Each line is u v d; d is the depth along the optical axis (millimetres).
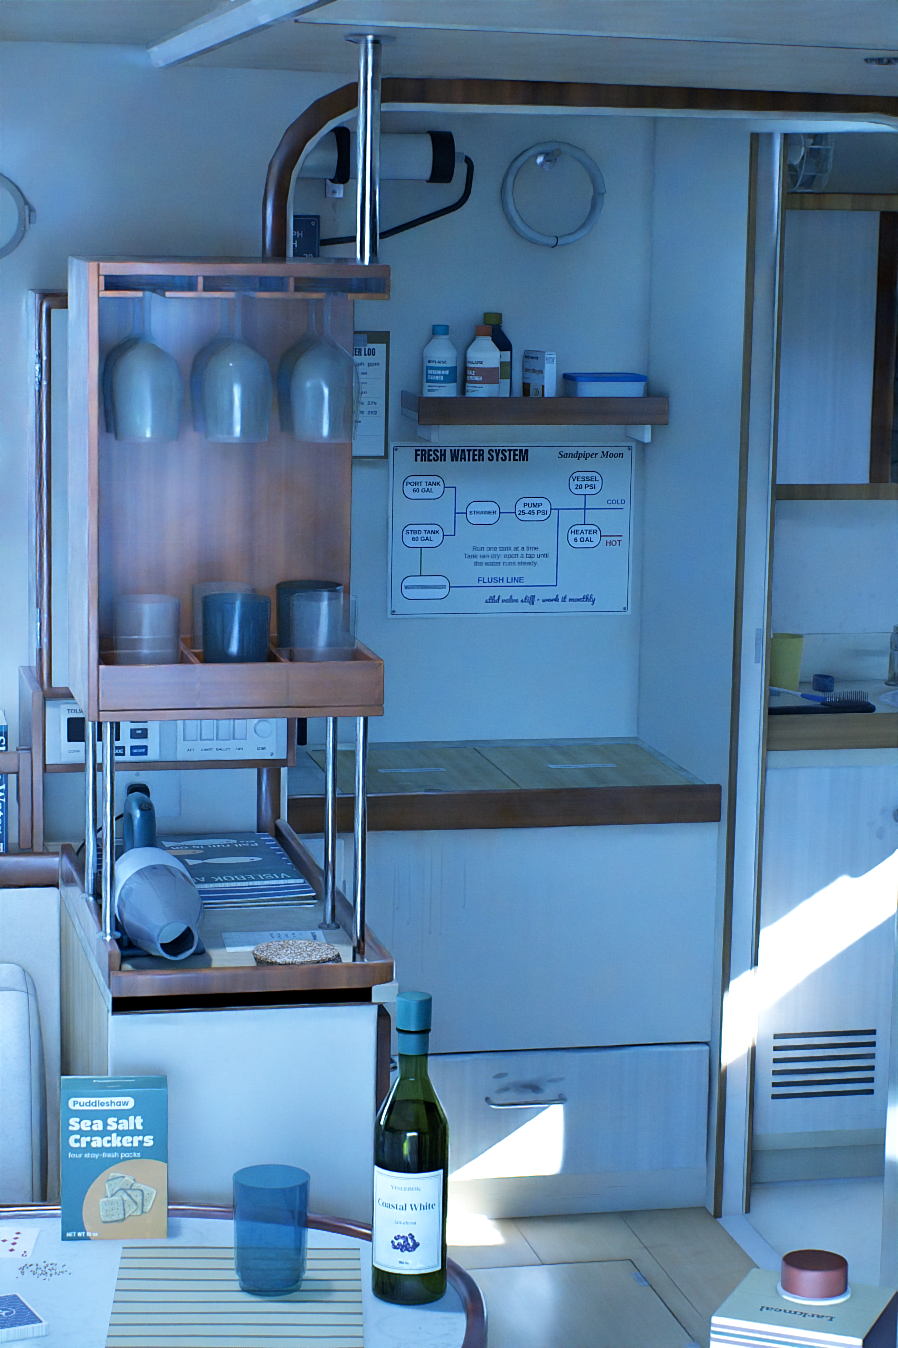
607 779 5435
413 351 5634
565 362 5698
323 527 3562
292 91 3967
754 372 5183
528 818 5262
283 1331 2943
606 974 5355
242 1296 3033
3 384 3950
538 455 5709
